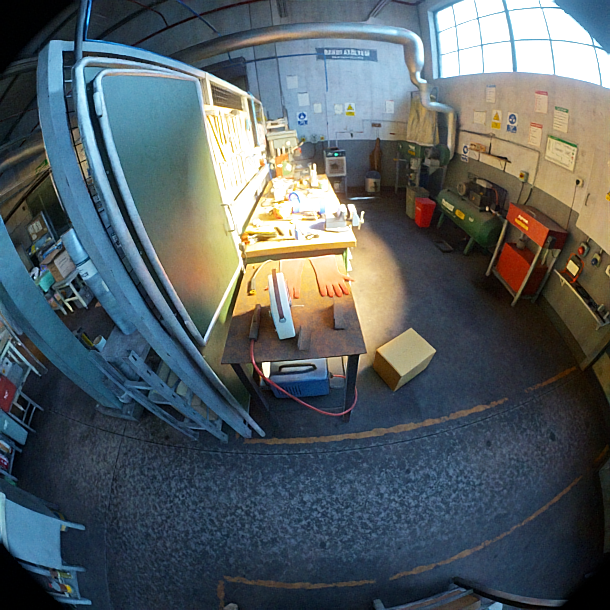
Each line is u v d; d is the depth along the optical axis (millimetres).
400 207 3991
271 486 1123
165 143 468
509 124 1607
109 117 256
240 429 1223
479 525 736
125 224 402
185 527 879
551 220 1468
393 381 1471
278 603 547
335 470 1178
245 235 1366
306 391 1184
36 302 718
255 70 2834
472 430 1209
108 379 1179
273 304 780
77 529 568
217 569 694
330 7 1824
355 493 1062
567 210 1263
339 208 1374
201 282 741
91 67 141
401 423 1346
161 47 1965
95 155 267
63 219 4032
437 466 1096
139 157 389
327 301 1011
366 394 1532
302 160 4261
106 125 254
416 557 702
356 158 4251
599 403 913
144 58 340
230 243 967
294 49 2568
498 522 700
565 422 984
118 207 380
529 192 1743
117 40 1324
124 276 496
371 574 672
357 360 870
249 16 1885
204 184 713
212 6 1504
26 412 1118
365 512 969
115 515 811
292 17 2005
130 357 661
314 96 3317
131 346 755
